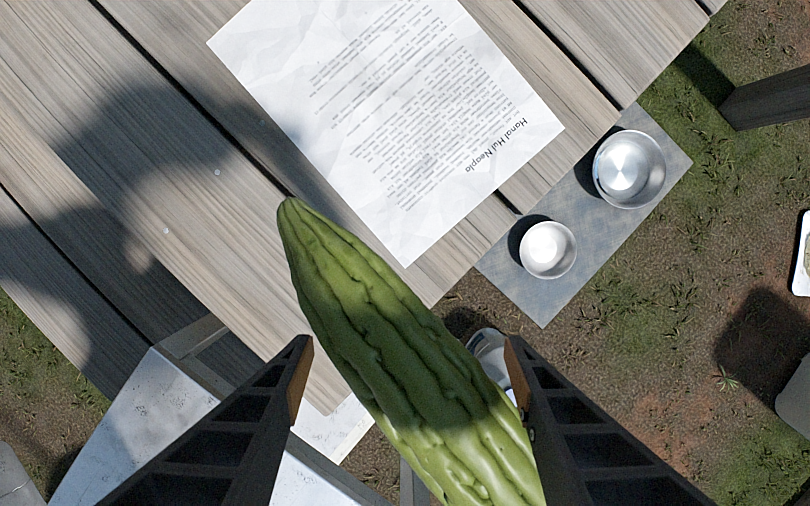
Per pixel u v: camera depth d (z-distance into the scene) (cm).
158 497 9.1
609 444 10.3
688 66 117.2
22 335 122.9
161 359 44.9
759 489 129.9
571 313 123.5
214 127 43.9
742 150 119.5
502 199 47.1
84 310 74.9
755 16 115.8
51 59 42.7
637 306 123.5
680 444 127.7
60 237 73.6
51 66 42.8
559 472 9.4
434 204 44.5
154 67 43.3
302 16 42.7
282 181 44.3
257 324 45.6
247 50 42.9
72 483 46.3
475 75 43.4
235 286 45.2
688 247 122.0
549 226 118.5
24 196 72.8
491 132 43.9
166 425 45.6
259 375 12.4
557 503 9.4
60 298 74.6
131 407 45.4
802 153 119.6
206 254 44.8
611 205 120.2
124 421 45.5
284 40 42.9
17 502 27.6
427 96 43.5
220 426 10.3
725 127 118.8
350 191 44.3
